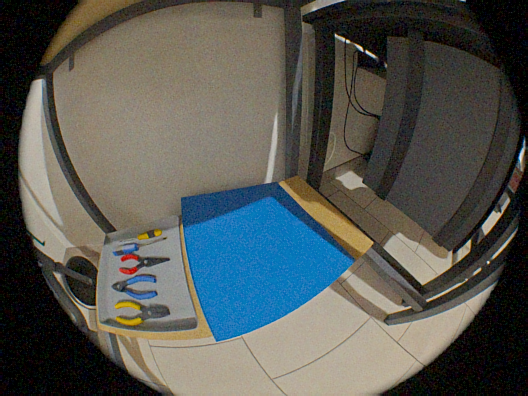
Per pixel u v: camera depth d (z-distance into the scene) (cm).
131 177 29.2
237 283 16.8
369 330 15.6
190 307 15.1
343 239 28.5
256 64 33.2
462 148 11.1
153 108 26.0
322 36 27.2
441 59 9.0
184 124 32.2
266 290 16.4
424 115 18.5
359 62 40.3
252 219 29.9
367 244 26.1
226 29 24.5
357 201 63.4
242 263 20.2
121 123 22.3
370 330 15.5
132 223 33.9
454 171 13.7
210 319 10.5
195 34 21.9
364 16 15.0
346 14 17.9
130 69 17.8
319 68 33.1
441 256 24.1
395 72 20.9
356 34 29.5
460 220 11.1
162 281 18.2
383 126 29.5
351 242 27.5
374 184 36.4
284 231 28.1
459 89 8.1
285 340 18.8
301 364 10.9
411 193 25.4
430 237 34.8
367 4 11.9
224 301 13.6
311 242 26.1
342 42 39.9
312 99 47.3
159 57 20.7
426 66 13.2
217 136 38.3
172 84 25.9
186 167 37.6
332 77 35.3
